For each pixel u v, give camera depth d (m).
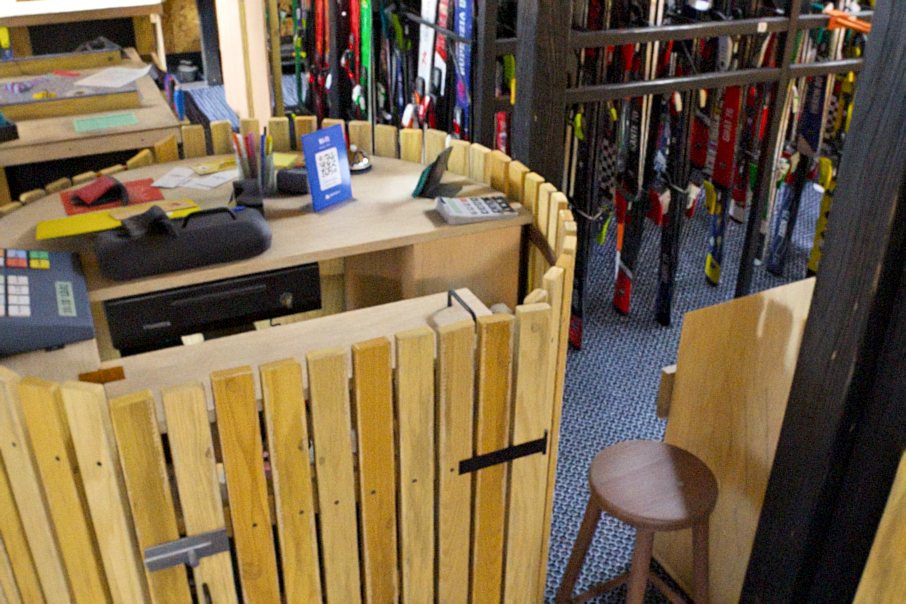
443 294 1.586
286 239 1.786
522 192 1.961
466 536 1.540
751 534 2.013
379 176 2.104
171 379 1.338
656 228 4.393
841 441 1.504
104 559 1.310
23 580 1.433
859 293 1.382
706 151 3.343
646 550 1.702
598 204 3.108
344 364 1.273
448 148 1.977
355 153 2.110
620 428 2.942
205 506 1.282
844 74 3.376
